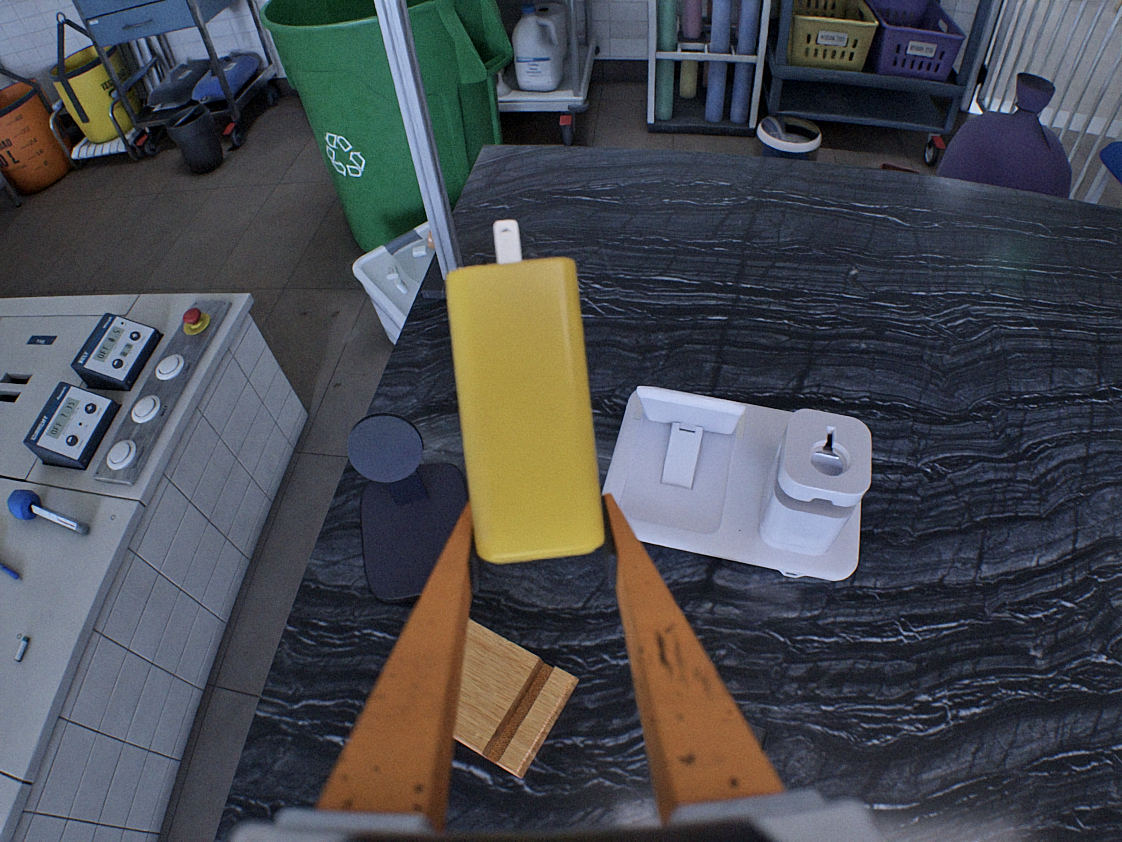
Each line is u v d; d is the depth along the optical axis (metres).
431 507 0.551
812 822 0.059
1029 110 0.936
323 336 1.838
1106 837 0.346
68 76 2.323
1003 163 0.977
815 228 0.750
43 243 2.371
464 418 0.155
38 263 2.282
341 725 0.456
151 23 2.151
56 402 1.107
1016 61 1.954
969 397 0.585
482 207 0.820
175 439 1.130
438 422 0.619
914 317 0.653
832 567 0.479
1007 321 0.640
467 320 0.151
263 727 0.457
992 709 0.414
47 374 1.258
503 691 0.448
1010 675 0.427
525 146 0.903
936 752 0.404
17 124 2.398
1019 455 0.541
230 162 2.536
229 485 1.332
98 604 0.937
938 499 0.524
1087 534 0.485
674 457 0.546
